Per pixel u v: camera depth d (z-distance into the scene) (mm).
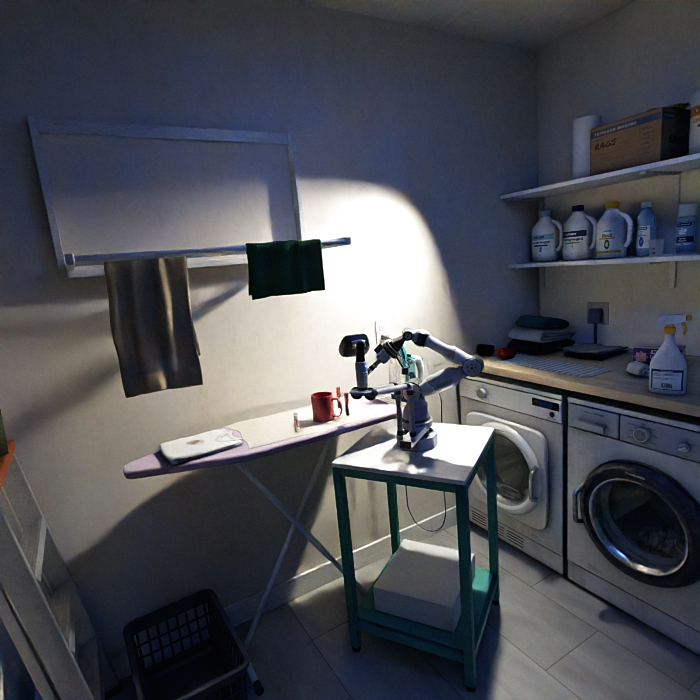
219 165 1718
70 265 1191
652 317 2187
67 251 1514
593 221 2212
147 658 1795
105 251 1568
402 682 1639
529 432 2051
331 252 1992
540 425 2026
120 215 1577
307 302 1965
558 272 2566
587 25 2209
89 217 1533
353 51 1930
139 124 1555
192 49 1626
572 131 2192
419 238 2217
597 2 2004
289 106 1823
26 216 1449
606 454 1783
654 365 1603
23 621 1176
